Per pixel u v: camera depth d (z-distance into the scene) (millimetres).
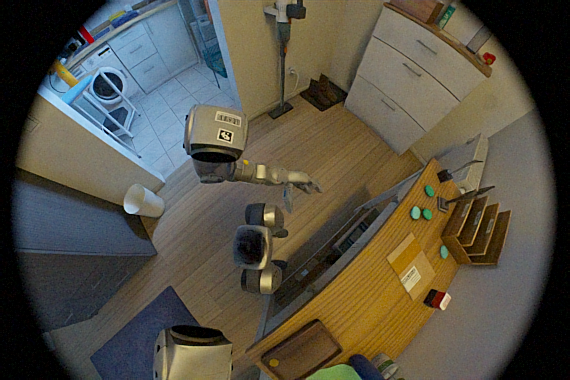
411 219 453
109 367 848
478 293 292
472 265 375
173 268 1153
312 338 364
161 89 1648
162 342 113
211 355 115
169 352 104
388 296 397
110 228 815
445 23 485
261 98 1349
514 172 396
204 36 1507
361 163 1416
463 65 520
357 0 766
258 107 1426
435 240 438
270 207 572
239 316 1090
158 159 1381
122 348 925
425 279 404
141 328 998
